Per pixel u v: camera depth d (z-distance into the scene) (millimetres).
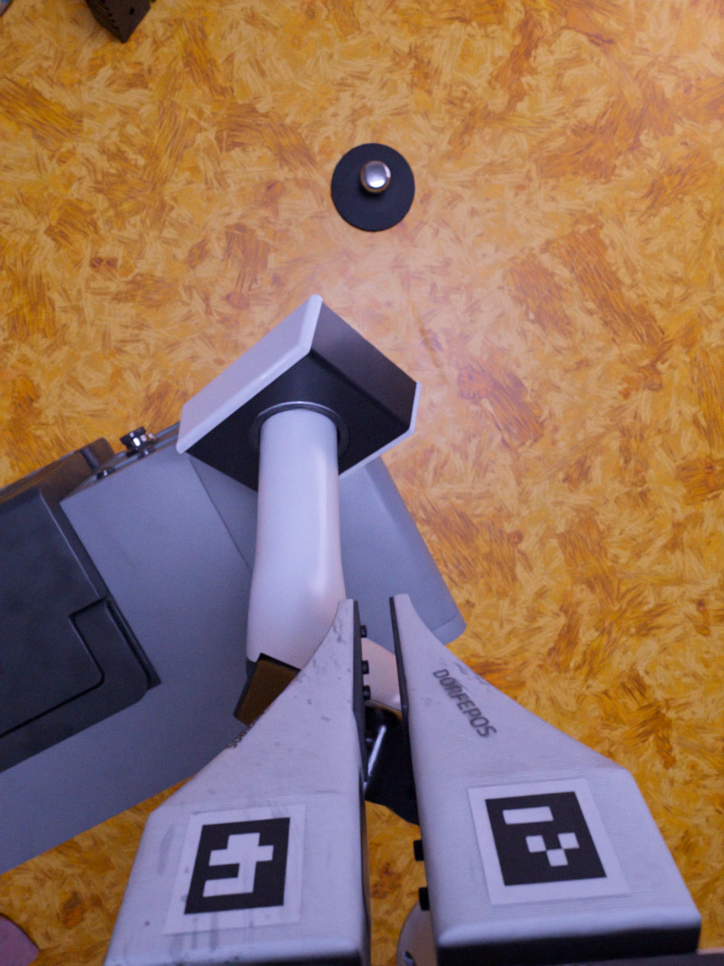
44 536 371
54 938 564
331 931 85
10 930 558
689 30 518
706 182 530
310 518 232
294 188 515
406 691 129
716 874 589
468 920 84
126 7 472
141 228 512
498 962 87
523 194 524
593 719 569
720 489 555
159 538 389
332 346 249
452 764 107
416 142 516
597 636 562
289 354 241
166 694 399
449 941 85
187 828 101
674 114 523
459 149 518
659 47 518
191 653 397
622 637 563
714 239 535
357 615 159
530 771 104
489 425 540
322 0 502
